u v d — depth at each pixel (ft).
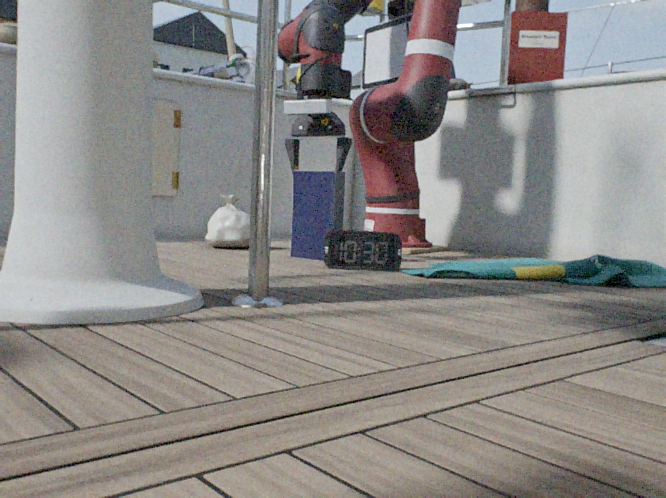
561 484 1.080
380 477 1.074
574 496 1.038
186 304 2.425
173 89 5.830
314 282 3.386
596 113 5.175
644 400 1.571
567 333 2.344
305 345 1.976
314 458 1.139
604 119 5.128
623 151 5.021
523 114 5.659
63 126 2.277
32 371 1.587
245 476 1.056
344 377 1.653
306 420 1.326
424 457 1.168
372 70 5.802
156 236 5.844
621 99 5.026
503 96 5.805
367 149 5.506
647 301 3.226
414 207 5.564
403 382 1.627
